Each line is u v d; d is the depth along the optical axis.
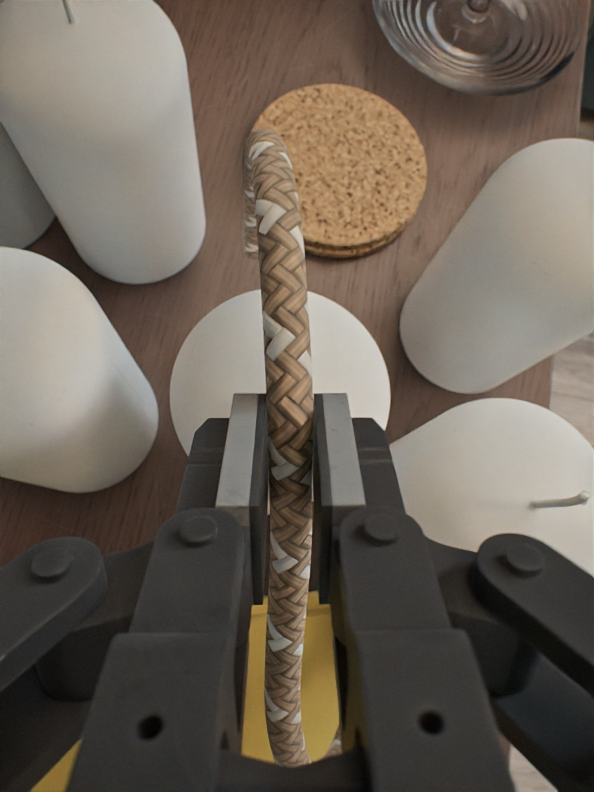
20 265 0.175
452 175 0.342
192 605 0.072
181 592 0.074
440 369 0.292
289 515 0.122
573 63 0.370
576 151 0.202
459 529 0.169
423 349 0.291
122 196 0.228
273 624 0.136
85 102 0.189
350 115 0.330
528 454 0.173
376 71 0.353
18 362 0.164
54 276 0.178
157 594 0.073
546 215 0.194
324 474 0.096
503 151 0.349
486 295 0.219
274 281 0.112
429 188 0.338
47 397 0.168
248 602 0.089
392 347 0.314
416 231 0.331
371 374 0.179
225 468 0.097
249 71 0.343
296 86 0.344
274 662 0.140
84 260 0.303
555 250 0.193
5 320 0.165
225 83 0.340
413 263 0.327
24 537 0.274
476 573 0.079
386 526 0.082
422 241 0.330
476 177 0.343
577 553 0.170
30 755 0.075
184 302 0.308
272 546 0.128
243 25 0.350
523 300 0.205
